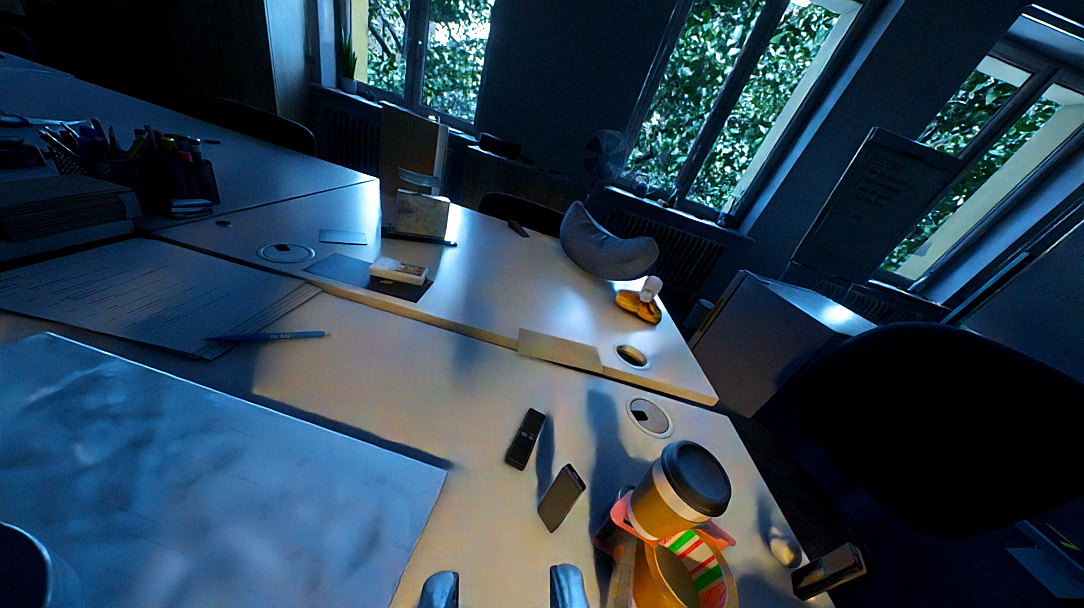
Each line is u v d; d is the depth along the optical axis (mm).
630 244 959
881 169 2223
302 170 1067
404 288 656
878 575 1238
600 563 340
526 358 598
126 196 535
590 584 321
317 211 840
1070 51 2278
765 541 424
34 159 611
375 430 389
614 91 2596
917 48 2272
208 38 2358
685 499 260
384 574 269
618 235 3190
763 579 380
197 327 428
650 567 301
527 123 2781
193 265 526
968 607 1240
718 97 2732
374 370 465
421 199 824
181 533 252
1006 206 2879
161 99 2535
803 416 958
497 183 2651
